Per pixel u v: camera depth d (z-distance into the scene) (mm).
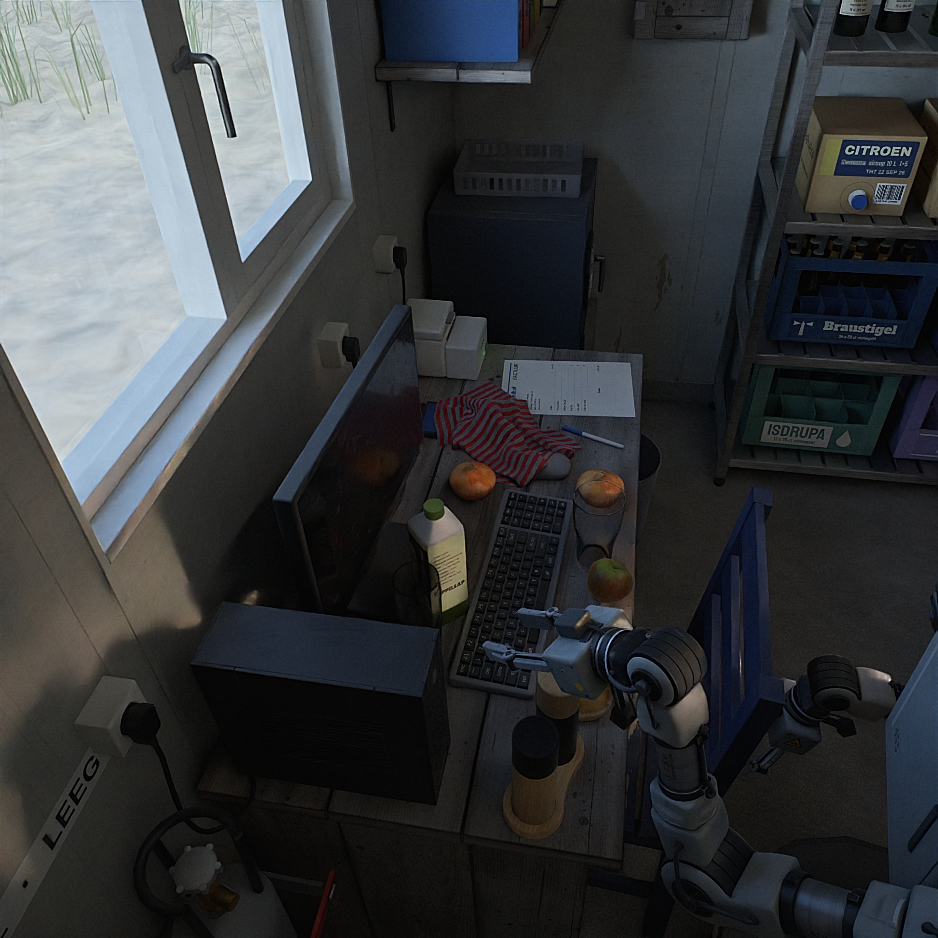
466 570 1290
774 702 1054
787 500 2599
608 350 2922
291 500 994
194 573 1120
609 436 1696
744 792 1875
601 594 1330
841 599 2290
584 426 1724
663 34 2153
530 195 2168
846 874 1486
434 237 2150
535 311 2243
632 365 1890
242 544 1265
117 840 990
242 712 1026
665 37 2157
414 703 937
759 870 923
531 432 1683
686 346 2853
